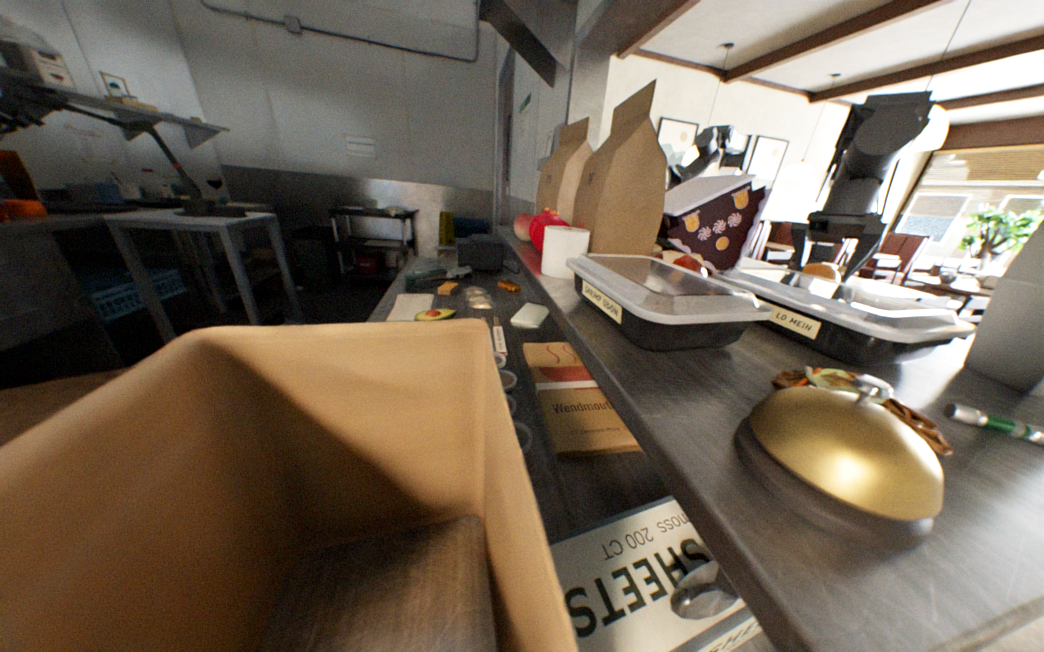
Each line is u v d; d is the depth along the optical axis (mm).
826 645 107
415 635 254
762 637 274
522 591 138
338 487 281
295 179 3126
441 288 1015
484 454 309
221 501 210
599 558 253
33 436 118
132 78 2172
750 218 556
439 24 2903
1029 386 292
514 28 1111
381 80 2970
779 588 122
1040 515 166
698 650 209
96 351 1498
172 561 173
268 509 263
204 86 2697
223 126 2833
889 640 110
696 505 161
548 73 1194
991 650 219
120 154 2086
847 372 246
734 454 187
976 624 117
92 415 137
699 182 638
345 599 271
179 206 1927
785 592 121
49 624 120
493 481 229
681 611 223
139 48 2224
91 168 1922
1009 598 127
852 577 128
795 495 151
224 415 218
